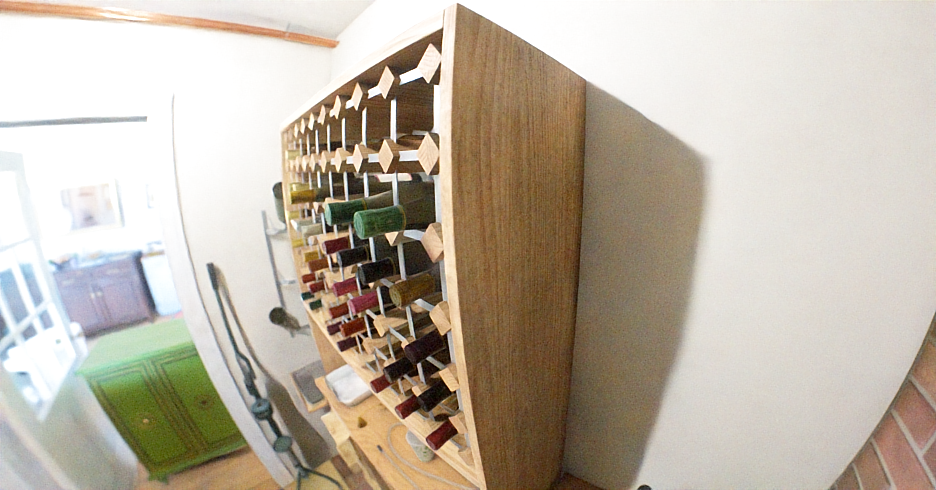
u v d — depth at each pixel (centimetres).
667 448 46.9
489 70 26.0
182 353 75.4
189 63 56.6
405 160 31.6
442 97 23.3
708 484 42.1
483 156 27.1
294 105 98.8
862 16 21.1
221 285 77.6
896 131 21.8
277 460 86.3
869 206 25.5
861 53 22.6
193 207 67.1
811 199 30.3
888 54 20.3
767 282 35.1
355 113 43.0
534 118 33.9
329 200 49.2
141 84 43.3
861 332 26.7
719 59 34.2
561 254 44.9
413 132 74.9
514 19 51.6
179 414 67.8
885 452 19.6
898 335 23.1
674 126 39.8
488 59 25.6
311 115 50.4
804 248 31.6
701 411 42.5
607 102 44.8
